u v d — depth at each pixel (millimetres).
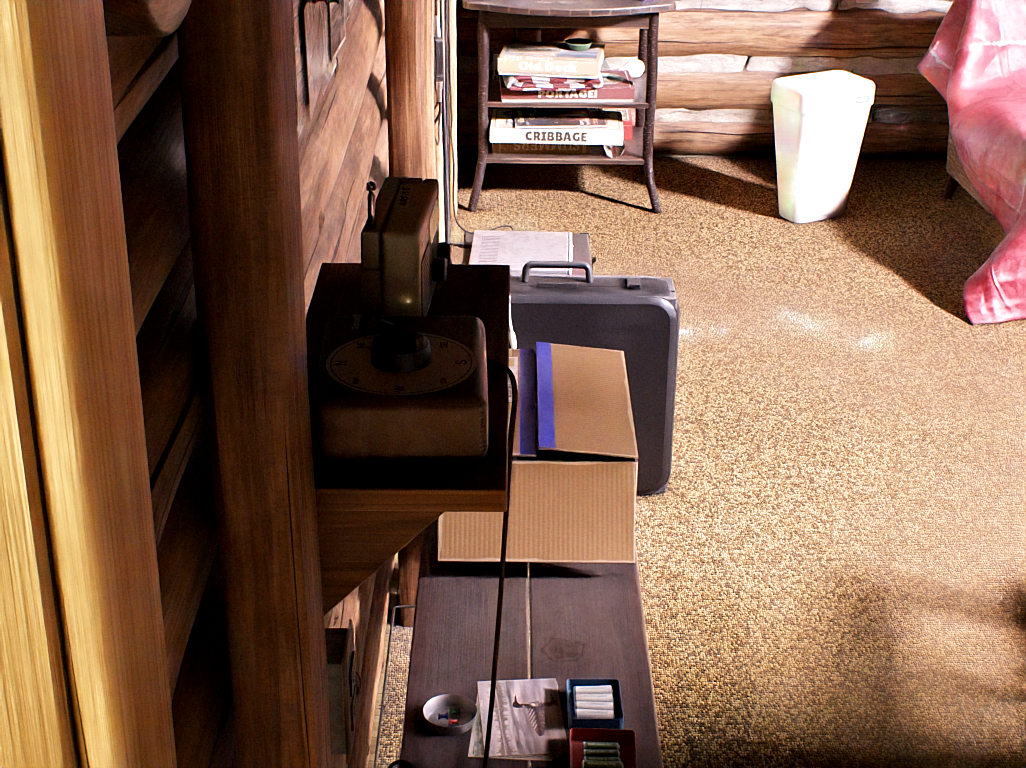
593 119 4989
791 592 3109
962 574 3172
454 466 1269
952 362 4056
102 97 680
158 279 998
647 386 3318
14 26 588
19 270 629
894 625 3012
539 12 4689
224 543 1125
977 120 4632
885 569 3186
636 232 4869
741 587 3123
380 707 2776
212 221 1023
